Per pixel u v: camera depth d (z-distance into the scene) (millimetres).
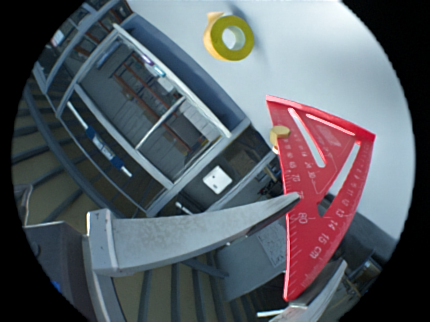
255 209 60
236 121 1387
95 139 1196
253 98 628
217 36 248
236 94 758
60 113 1004
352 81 154
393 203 164
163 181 1433
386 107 109
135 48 1038
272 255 2722
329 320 1093
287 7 136
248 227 54
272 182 5558
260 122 805
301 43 192
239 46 291
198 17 342
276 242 2927
